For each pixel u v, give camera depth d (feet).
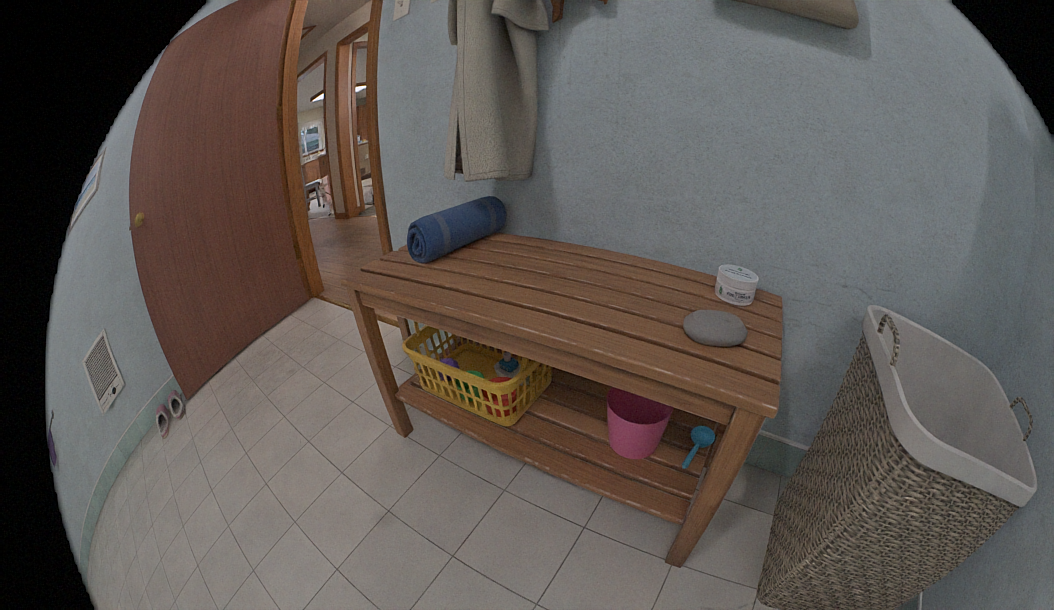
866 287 1.703
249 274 3.821
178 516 1.818
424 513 2.489
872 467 1.126
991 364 1.286
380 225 3.260
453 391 2.795
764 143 1.554
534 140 2.096
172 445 2.478
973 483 0.732
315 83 11.176
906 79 0.741
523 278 1.974
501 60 1.623
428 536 2.346
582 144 2.044
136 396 2.224
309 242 4.836
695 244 2.140
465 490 2.677
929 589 1.309
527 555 2.300
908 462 0.932
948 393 1.482
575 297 1.826
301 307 5.064
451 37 1.483
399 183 2.864
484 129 1.683
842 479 1.401
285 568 1.899
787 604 1.814
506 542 2.367
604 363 1.495
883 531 1.126
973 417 1.327
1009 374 1.053
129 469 1.842
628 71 1.605
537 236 2.622
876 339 1.325
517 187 2.436
